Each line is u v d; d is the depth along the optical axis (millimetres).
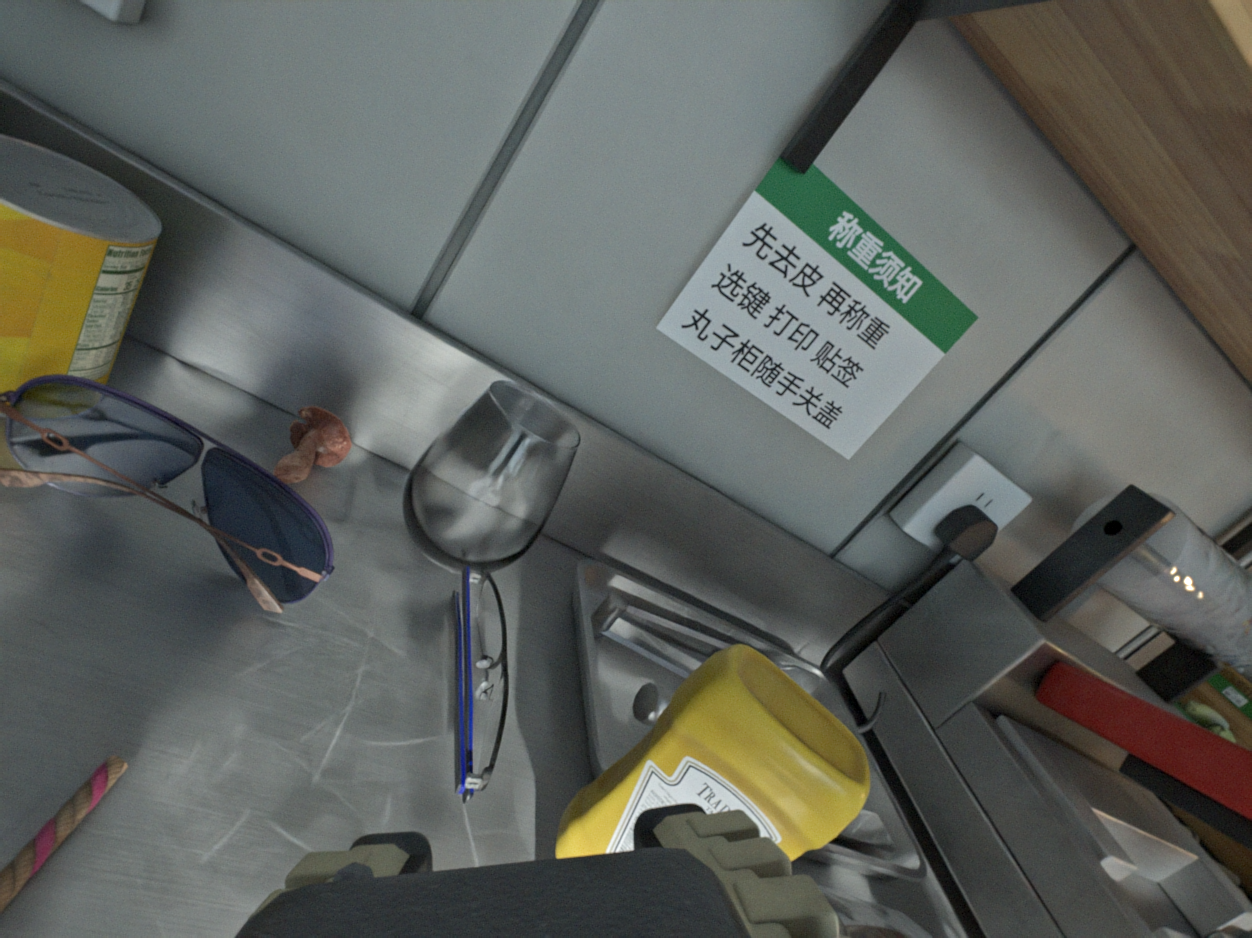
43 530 272
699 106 395
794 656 564
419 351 428
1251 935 521
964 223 454
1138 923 380
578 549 529
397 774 284
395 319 415
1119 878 434
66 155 347
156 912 200
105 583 271
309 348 417
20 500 276
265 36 350
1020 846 440
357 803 264
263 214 395
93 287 289
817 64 391
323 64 360
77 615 254
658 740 235
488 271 430
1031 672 506
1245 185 321
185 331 401
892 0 366
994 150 431
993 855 452
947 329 482
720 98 394
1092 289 501
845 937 77
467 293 435
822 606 600
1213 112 291
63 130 341
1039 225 462
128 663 252
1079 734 563
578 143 397
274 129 373
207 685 264
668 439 514
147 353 398
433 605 380
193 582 296
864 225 433
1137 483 605
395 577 379
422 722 313
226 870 219
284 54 355
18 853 188
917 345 485
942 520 554
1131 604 697
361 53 360
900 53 394
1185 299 487
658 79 385
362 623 338
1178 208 382
